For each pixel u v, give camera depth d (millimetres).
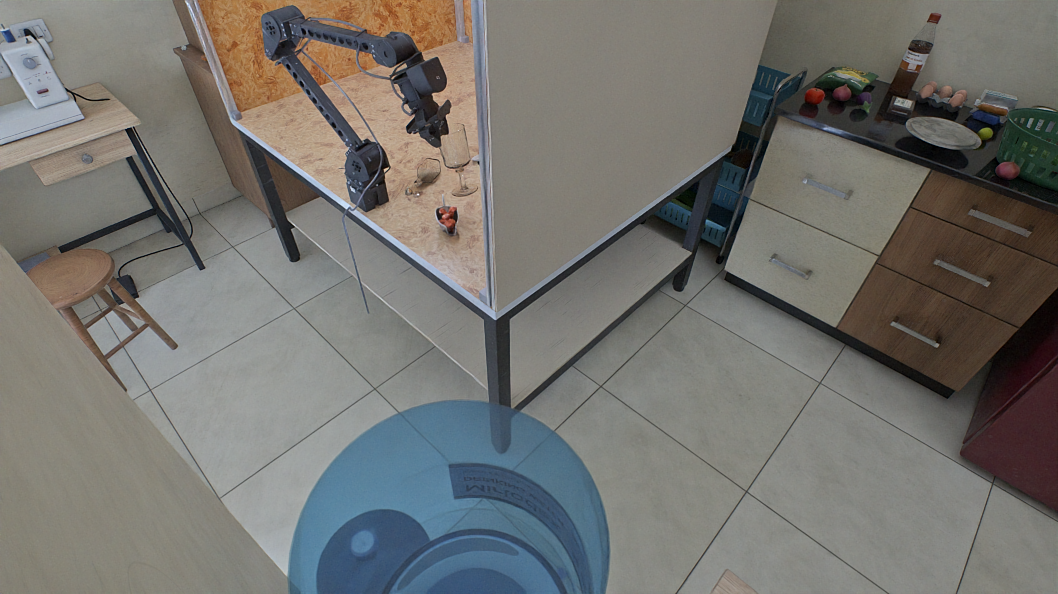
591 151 1238
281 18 1321
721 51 1471
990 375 1980
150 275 2434
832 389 2011
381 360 2093
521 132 1024
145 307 2286
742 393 1996
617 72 1157
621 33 1098
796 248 2050
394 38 1169
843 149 1750
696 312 2298
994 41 1712
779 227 2056
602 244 1560
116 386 694
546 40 948
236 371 2045
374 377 2033
